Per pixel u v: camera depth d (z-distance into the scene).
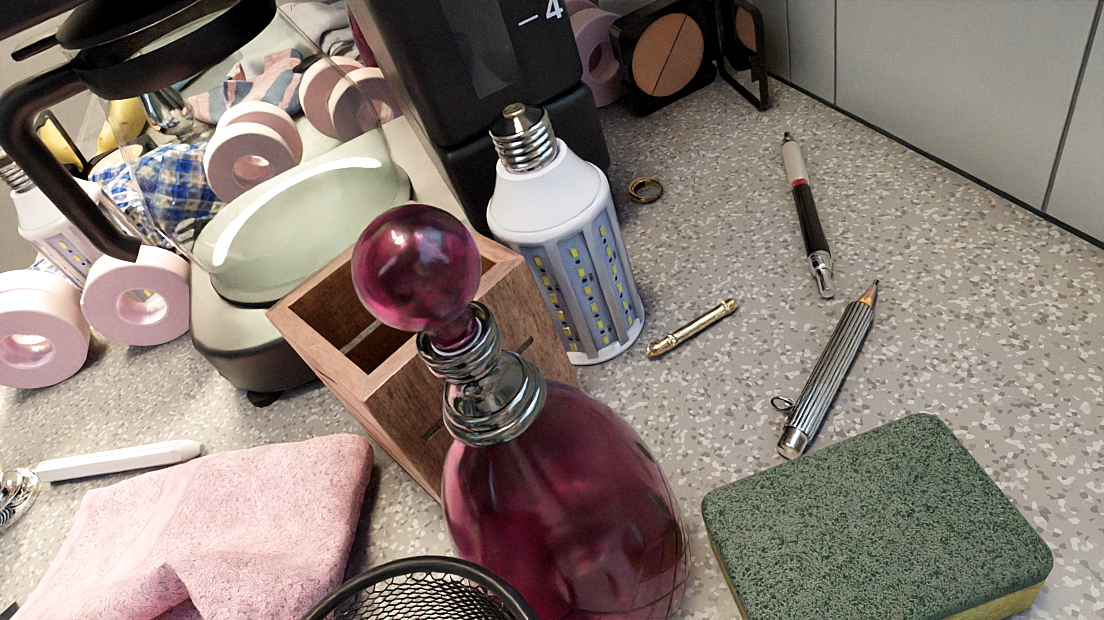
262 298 0.397
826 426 0.290
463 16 0.307
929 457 0.236
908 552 0.217
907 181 0.379
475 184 0.360
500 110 0.341
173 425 0.413
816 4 0.411
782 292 0.349
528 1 0.315
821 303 0.337
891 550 0.219
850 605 0.211
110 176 0.661
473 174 0.356
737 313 0.348
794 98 0.467
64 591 0.324
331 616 0.285
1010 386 0.279
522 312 0.279
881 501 0.231
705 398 0.318
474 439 0.187
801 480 0.244
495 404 0.184
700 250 0.388
